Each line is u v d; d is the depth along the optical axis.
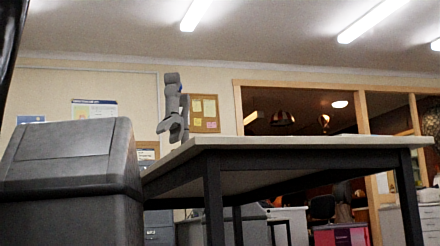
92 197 1.393
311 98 8.727
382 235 6.842
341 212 7.162
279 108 9.235
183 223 5.707
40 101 5.804
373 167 1.713
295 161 1.609
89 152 1.482
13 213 1.385
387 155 1.732
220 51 6.296
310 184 2.280
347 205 7.199
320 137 1.580
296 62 6.889
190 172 1.659
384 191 7.129
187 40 5.886
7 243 1.368
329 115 10.051
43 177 1.408
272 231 4.499
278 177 2.331
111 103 6.069
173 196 2.846
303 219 4.682
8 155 1.491
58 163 1.451
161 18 5.275
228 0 4.991
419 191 6.759
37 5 4.812
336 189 7.241
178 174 1.778
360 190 10.532
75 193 1.389
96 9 4.977
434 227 6.409
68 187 1.396
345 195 7.188
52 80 5.903
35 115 5.747
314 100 8.868
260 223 3.729
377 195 7.001
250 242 3.671
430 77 7.815
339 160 1.664
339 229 4.279
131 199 1.517
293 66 6.999
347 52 6.652
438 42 6.343
